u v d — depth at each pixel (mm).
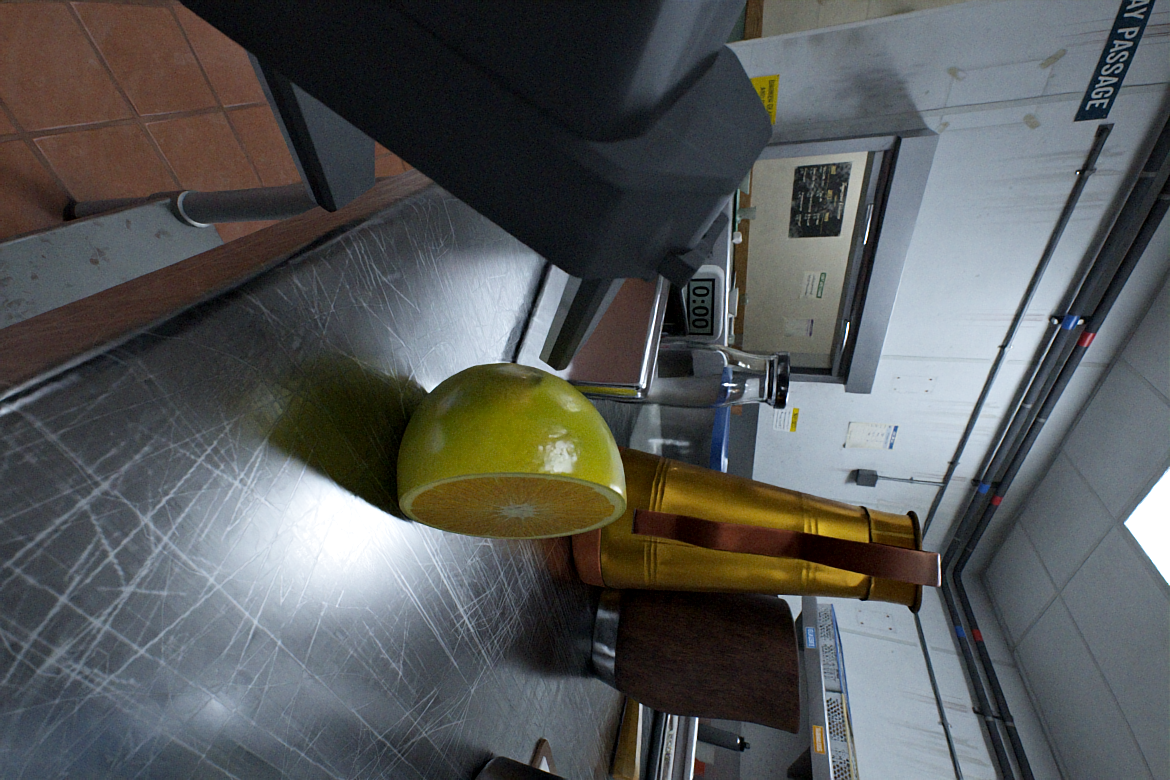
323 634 145
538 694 319
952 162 2069
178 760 109
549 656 334
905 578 262
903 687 2911
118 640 97
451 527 182
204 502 110
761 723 400
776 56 2033
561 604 352
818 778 2207
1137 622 2105
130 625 98
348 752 158
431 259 183
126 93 799
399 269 167
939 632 3137
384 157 1353
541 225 82
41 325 104
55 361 88
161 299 108
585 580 377
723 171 76
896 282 2258
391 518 171
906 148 1949
